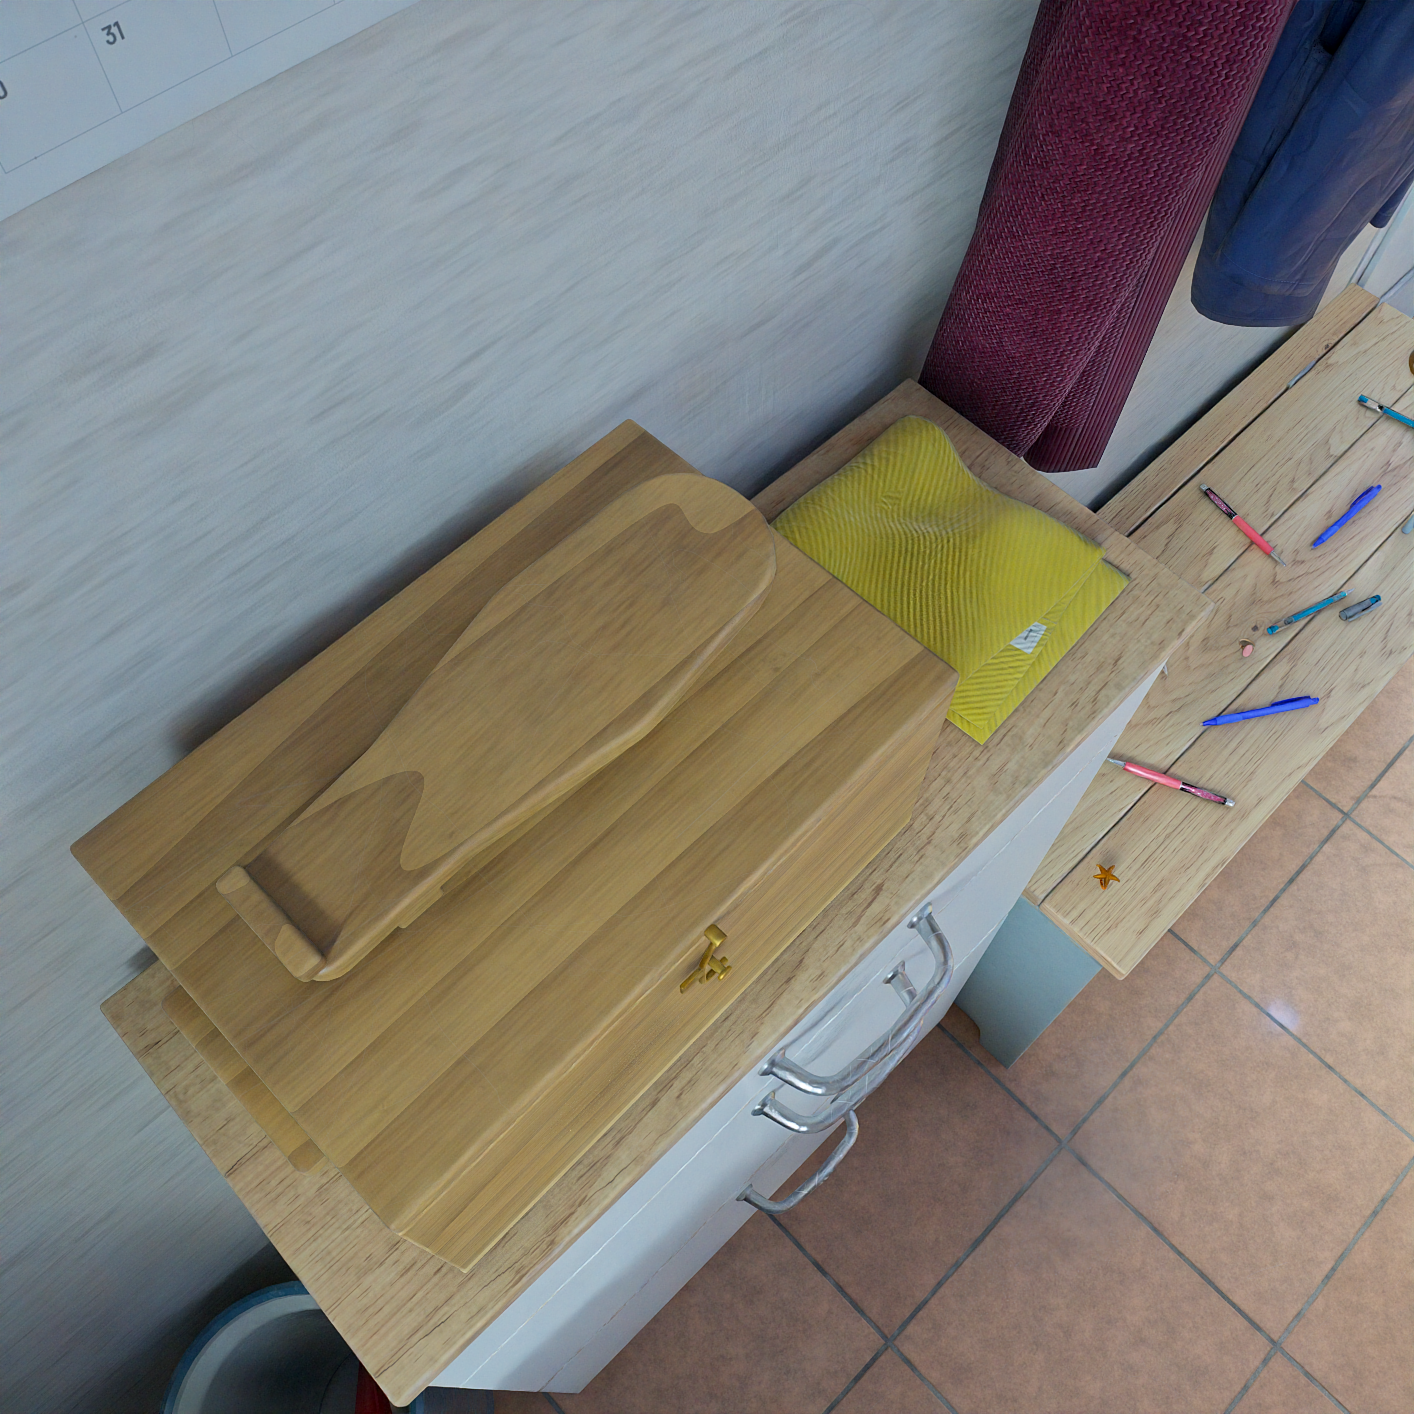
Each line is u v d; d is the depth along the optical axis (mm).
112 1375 1101
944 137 737
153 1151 867
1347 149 958
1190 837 1316
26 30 340
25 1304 880
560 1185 618
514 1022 482
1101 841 1313
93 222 398
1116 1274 1546
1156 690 1400
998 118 768
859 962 688
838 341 810
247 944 496
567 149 526
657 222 600
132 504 484
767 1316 1520
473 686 500
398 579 640
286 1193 614
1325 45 990
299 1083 471
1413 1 871
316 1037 479
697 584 511
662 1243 981
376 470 573
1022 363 806
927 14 645
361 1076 472
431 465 599
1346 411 1597
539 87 493
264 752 536
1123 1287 1538
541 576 518
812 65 605
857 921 684
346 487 566
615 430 622
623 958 495
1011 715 745
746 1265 1548
